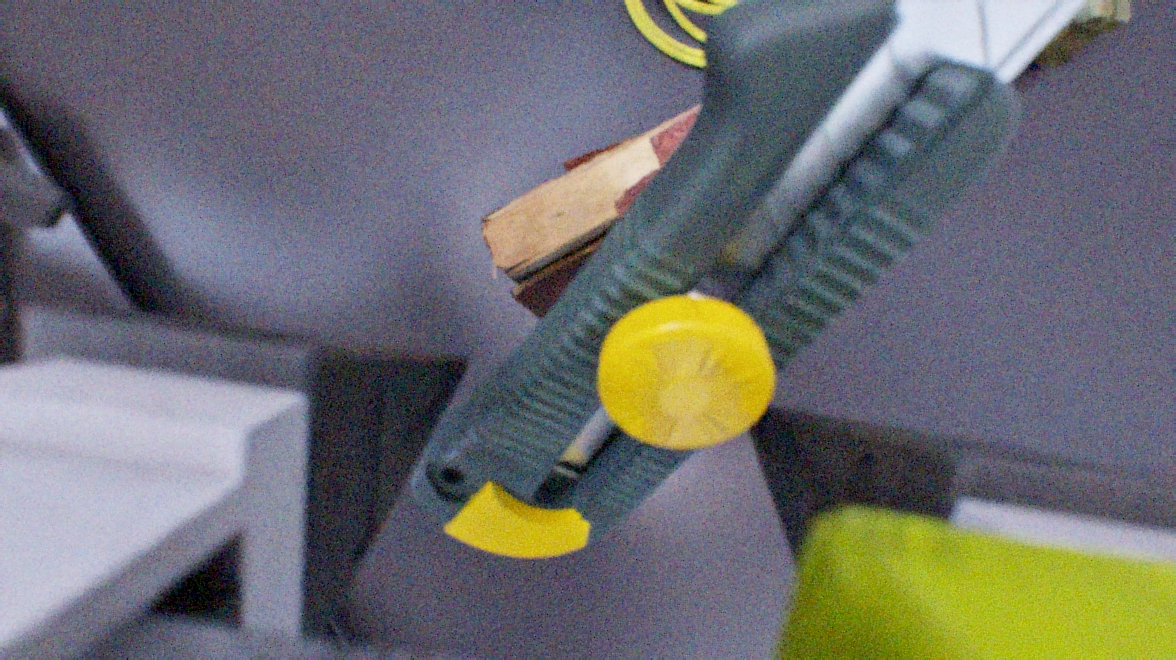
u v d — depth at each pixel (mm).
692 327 66
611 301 74
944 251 262
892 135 63
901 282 262
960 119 55
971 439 254
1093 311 255
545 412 90
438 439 112
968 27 59
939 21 58
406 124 288
